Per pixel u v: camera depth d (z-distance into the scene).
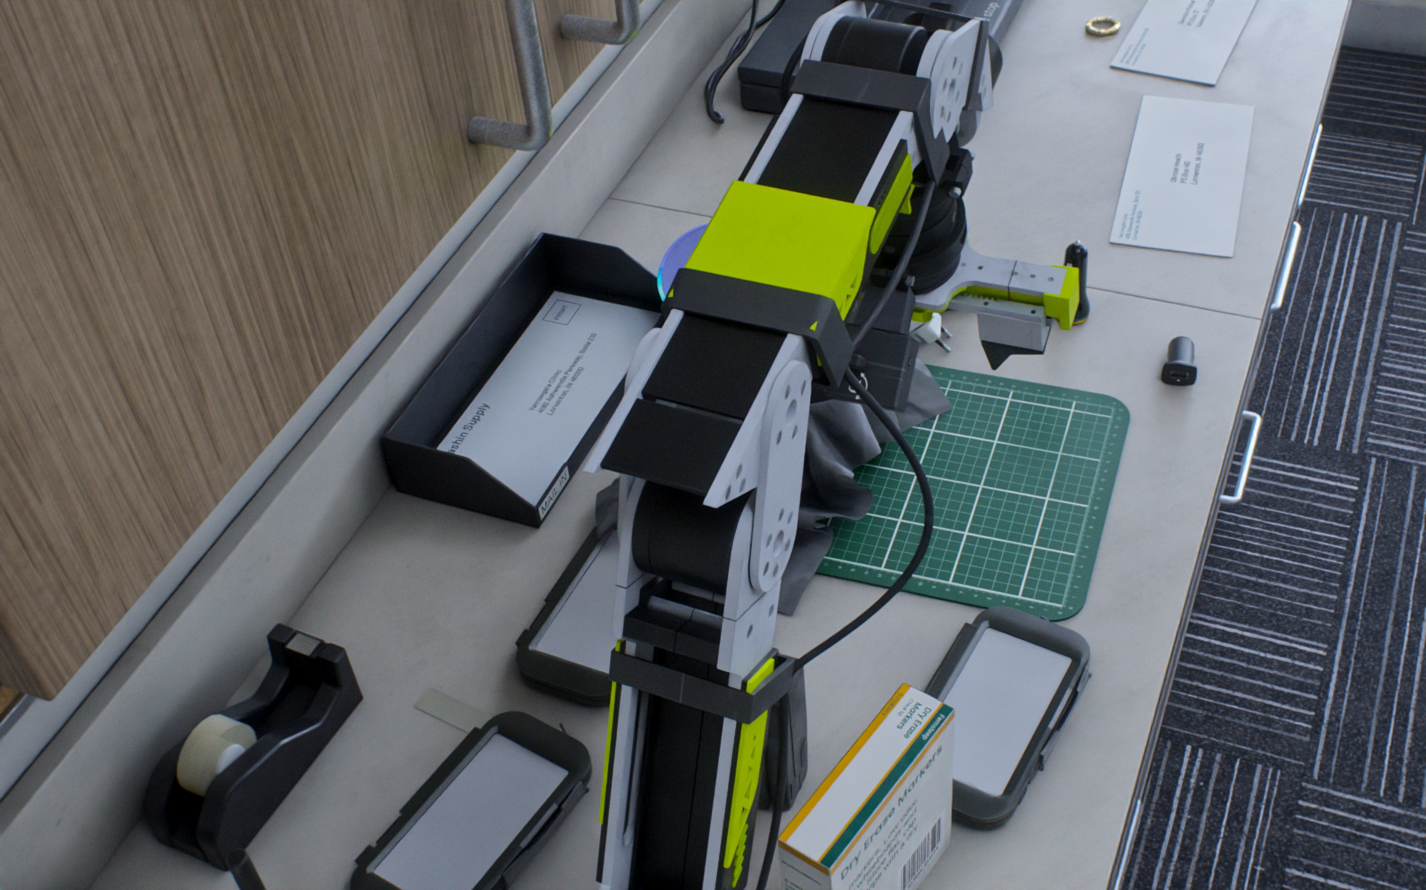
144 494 0.501
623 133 1.559
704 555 0.709
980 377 1.337
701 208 1.536
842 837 0.879
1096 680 1.114
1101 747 1.075
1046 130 1.589
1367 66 3.263
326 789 1.094
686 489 0.663
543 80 0.607
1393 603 2.290
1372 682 2.196
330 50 0.540
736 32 1.762
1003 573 1.185
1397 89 3.198
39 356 0.447
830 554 1.210
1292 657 2.235
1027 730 1.069
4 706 0.955
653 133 1.624
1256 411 2.582
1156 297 1.399
